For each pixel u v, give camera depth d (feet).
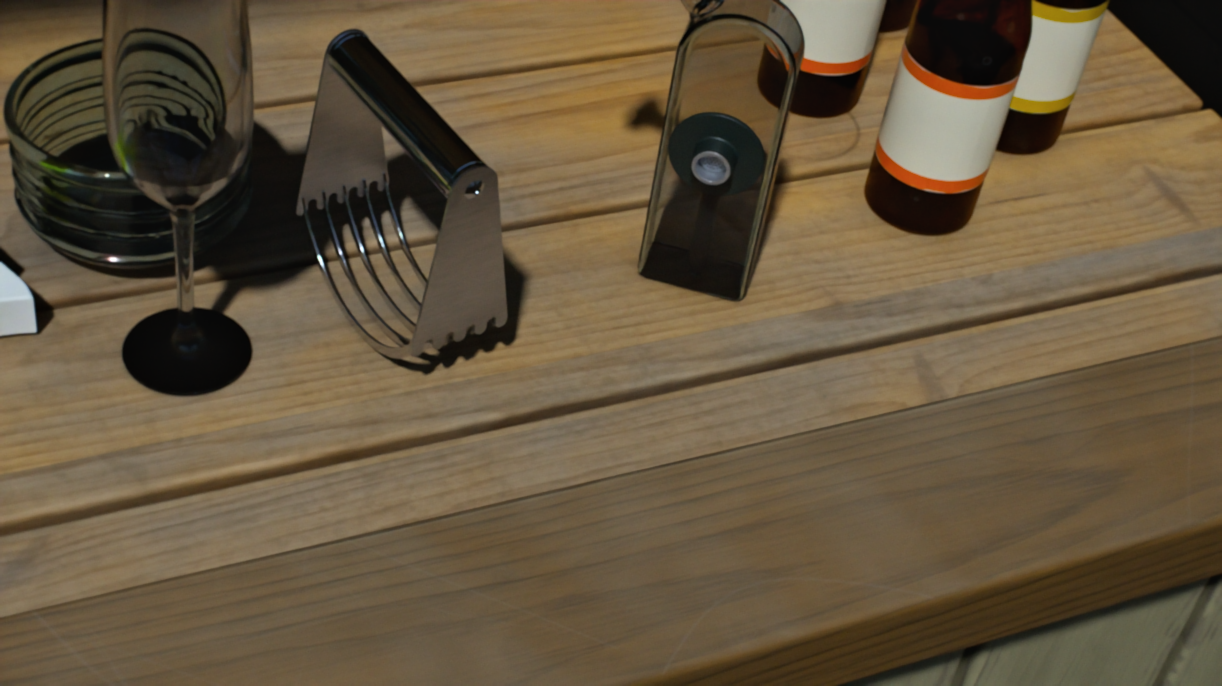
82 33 3.369
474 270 2.682
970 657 2.582
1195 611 2.780
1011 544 2.239
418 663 1.999
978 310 3.122
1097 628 2.642
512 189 3.200
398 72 2.700
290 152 3.196
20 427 2.655
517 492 2.688
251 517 2.590
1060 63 3.319
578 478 2.724
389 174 3.187
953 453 2.341
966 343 3.057
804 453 2.307
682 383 2.920
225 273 2.963
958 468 2.322
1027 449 2.363
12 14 3.384
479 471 2.709
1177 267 3.278
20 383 2.718
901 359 3.007
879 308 3.091
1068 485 2.325
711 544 2.177
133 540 2.534
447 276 2.655
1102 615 2.621
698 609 2.103
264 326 2.871
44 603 2.438
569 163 3.274
